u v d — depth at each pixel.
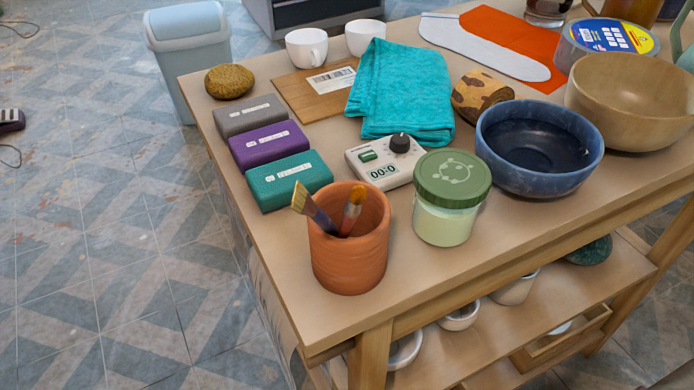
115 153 1.921
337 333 0.421
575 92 0.551
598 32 0.699
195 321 1.379
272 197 0.505
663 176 0.552
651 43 0.674
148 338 1.343
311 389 1.234
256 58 0.757
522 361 1.087
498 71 0.718
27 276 1.500
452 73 0.717
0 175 1.838
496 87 0.574
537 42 0.780
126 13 2.841
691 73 0.582
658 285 1.442
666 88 0.590
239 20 2.753
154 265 1.523
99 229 1.635
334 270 0.416
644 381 1.236
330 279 0.430
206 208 1.697
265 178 0.523
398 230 0.500
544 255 0.624
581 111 0.549
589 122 0.522
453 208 0.430
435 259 0.472
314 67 0.709
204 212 1.684
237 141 0.570
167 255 1.551
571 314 0.902
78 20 2.784
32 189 1.780
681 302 1.399
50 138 1.997
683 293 1.421
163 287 1.463
